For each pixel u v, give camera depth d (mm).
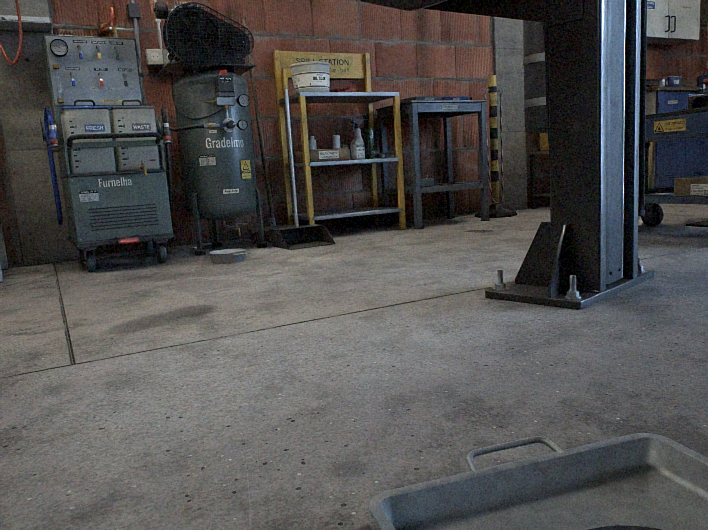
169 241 3584
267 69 3738
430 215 4433
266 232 3607
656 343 1256
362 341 1410
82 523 722
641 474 743
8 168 3143
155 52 3375
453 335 1411
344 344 1395
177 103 3160
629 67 1715
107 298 2157
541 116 1843
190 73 3122
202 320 1725
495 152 4298
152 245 3306
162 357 1385
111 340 1567
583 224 1654
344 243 3335
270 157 3814
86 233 2746
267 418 998
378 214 4167
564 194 1680
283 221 3904
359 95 3611
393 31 4115
